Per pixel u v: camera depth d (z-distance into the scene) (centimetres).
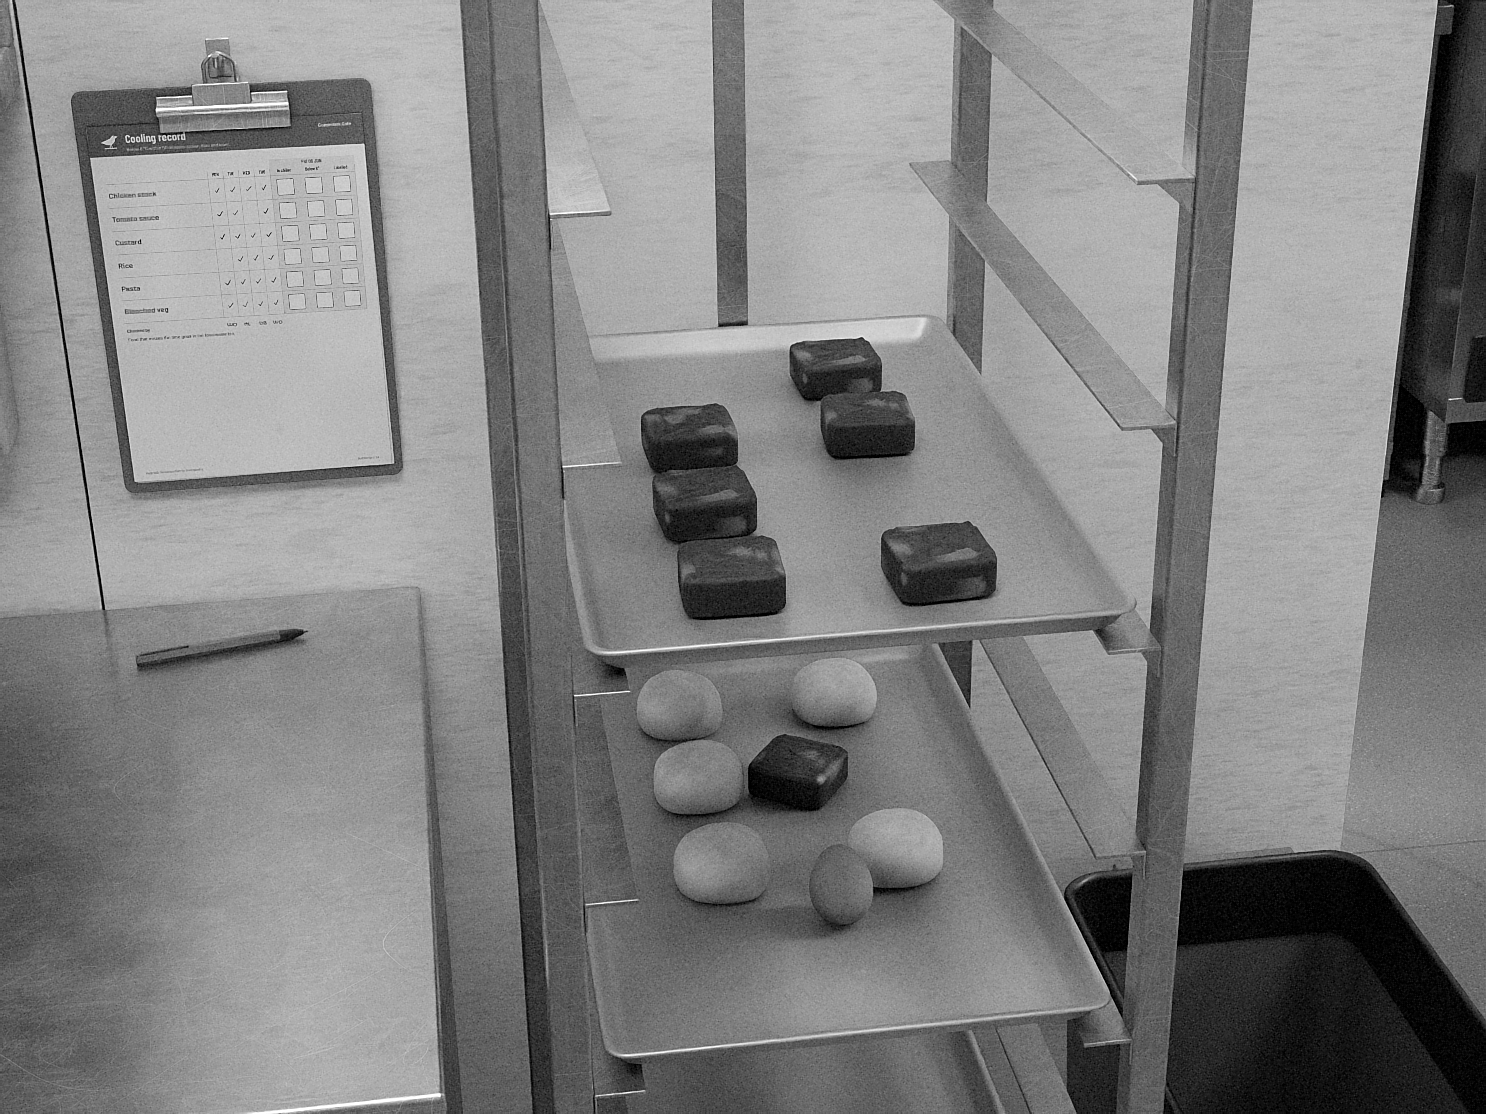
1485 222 392.9
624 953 153.6
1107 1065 192.5
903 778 173.7
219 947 148.3
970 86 171.3
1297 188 193.7
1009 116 187.4
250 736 173.3
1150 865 139.2
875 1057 187.8
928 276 192.2
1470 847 321.3
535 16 112.3
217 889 154.4
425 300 186.6
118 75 175.5
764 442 161.4
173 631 189.3
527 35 112.6
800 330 178.3
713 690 180.4
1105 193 191.4
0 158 176.9
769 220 188.1
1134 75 187.5
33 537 190.3
